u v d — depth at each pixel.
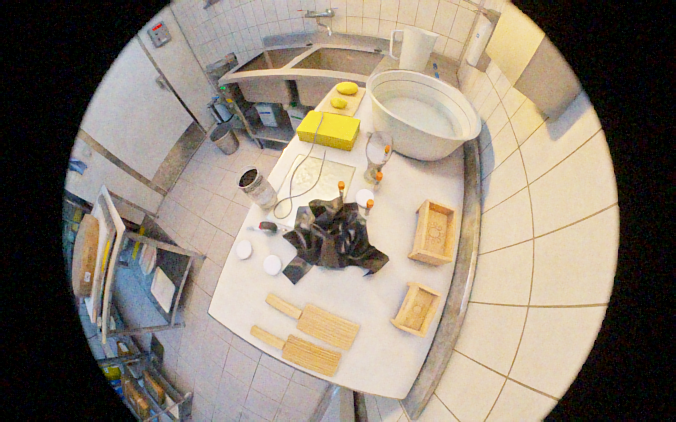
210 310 0.389
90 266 0.309
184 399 0.726
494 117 0.363
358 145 0.539
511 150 0.284
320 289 0.409
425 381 0.288
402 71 0.474
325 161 0.521
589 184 0.075
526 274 0.186
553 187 0.153
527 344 0.125
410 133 0.405
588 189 0.077
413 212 0.463
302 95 0.949
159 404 0.558
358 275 0.418
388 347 0.359
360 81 0.681
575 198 0.104
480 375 0.178
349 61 0.954
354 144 0.540
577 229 0.097
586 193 0.082
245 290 0.409
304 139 0.539
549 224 0.157
